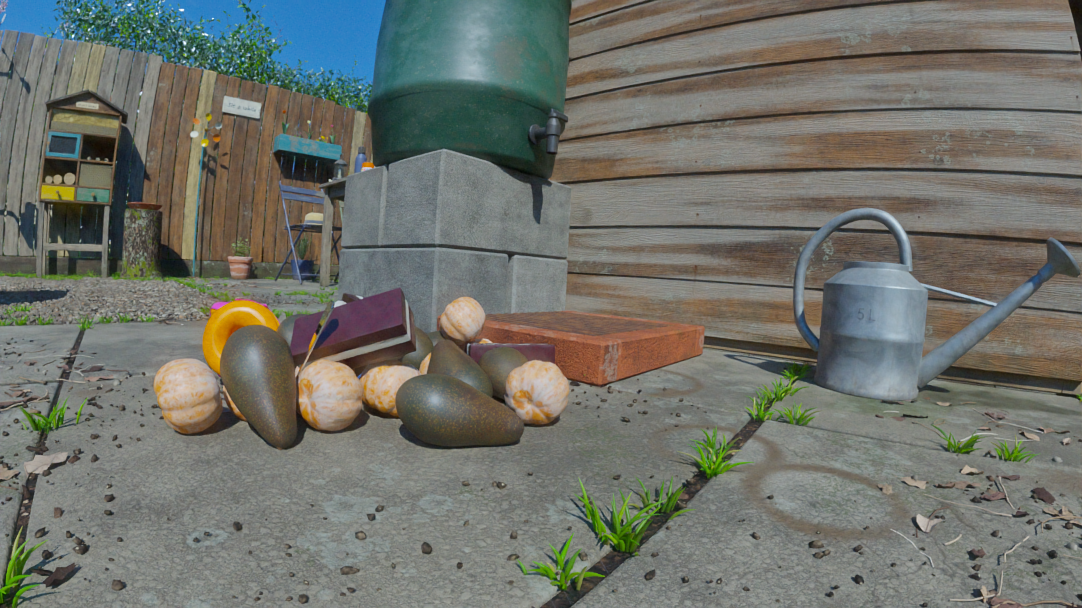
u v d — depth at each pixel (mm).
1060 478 263
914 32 728
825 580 198
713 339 1090
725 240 1056
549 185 1126
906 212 784
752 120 995
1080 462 285
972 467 320
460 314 602
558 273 1183
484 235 972
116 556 161
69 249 2315
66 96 2096
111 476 232
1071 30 497
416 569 210
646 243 1193
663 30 1126
